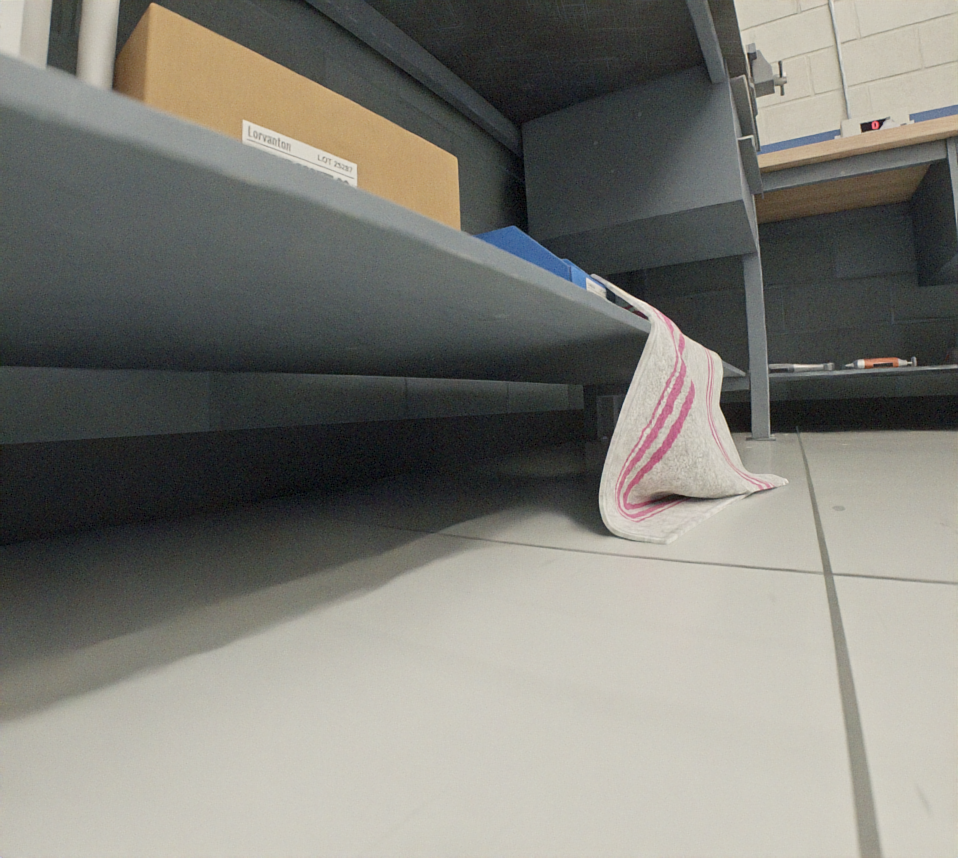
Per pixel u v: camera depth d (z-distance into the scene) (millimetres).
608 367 908
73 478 523
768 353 2003
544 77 1063
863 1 1667
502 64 1015
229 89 295
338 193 157
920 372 1439
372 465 931
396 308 320
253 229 167
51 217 136
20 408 480
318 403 831
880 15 1640
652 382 489
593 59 997
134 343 378
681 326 2210
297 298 275
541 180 1241
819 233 1858
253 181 132
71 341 344
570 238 1242
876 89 1681
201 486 657
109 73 264
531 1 828
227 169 125
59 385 513
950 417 1627
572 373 1046
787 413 1971
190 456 645
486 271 241
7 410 470
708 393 718
